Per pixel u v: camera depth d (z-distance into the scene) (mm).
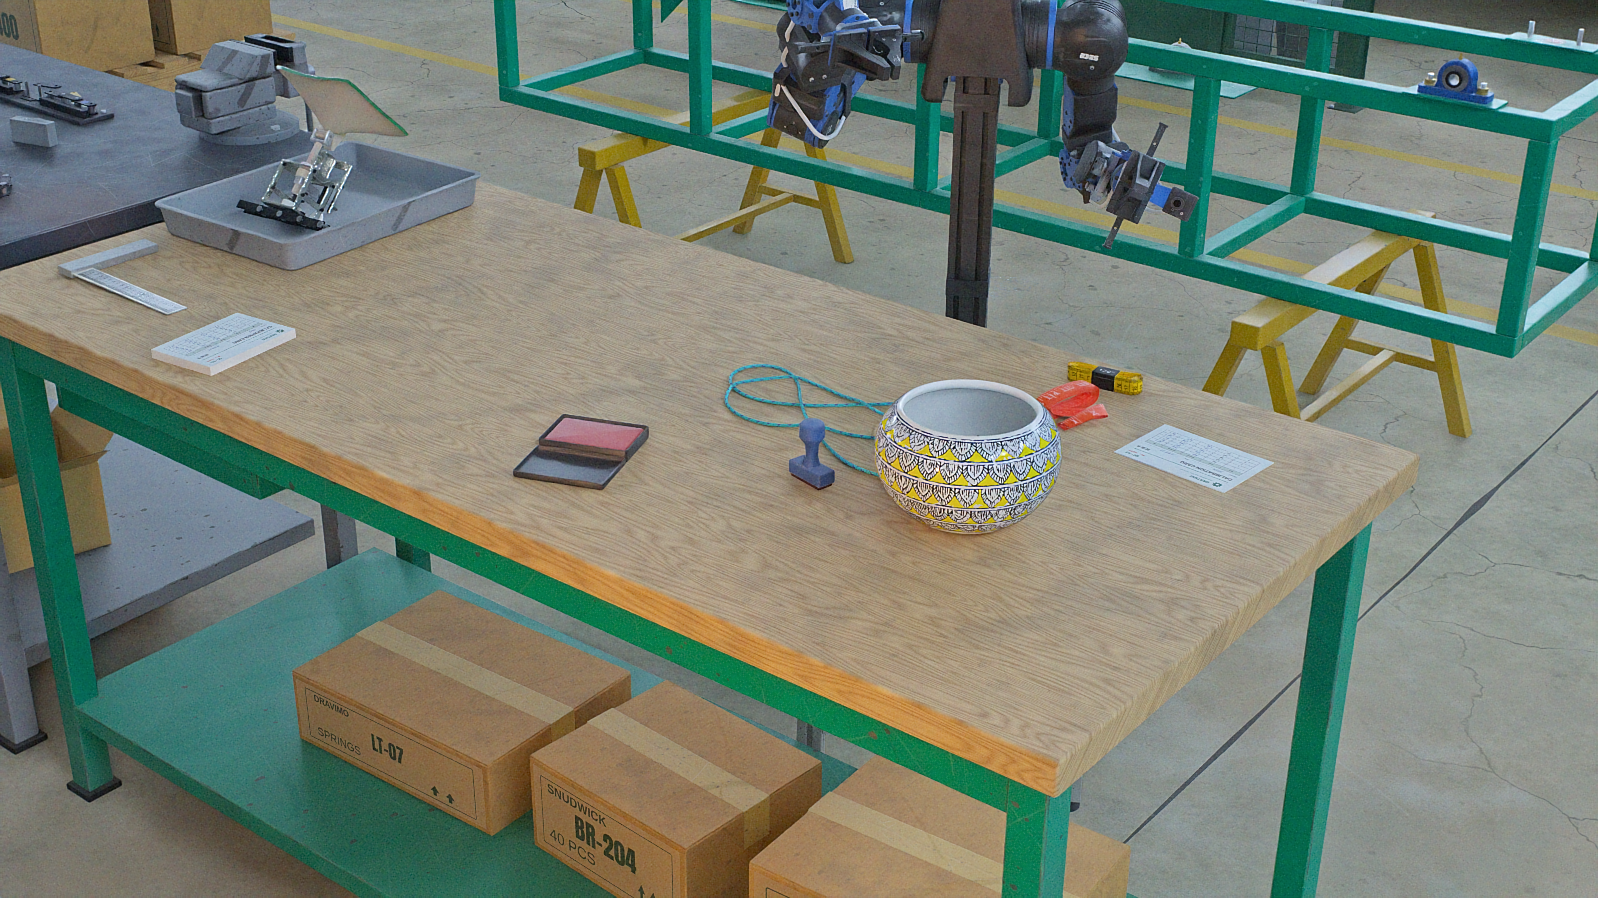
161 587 3335
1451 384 4278
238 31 6752
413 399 2397
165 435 2667
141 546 3463
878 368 2493
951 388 2146
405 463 2239
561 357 2517
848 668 1855
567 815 2621
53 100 3479
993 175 2825
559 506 2147
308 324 2610
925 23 2726
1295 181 4223
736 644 1931
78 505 3406
